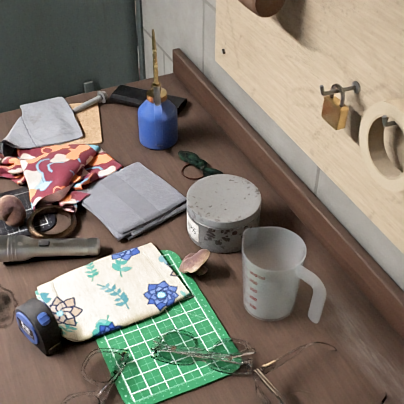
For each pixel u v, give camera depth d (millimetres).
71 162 1300
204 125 1448
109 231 1201
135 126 1445
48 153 1337
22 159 1307
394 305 1014
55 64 1757
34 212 1209
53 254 1134
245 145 1348
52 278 1116
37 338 979
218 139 1409
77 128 1421
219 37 1321
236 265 1138
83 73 1816
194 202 1150
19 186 1295
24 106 1502
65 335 995
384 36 865
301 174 1213
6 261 1128
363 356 998
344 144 1020
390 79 878
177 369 977
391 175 864
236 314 1059
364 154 895
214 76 1447
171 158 1361
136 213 1209
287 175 1223
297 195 1204
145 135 1366
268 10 998
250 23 1188
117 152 1376
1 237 1124
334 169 1066
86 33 1754
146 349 1004
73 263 1142
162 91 1335
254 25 1176
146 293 1074
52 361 992
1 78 1700
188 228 1181
